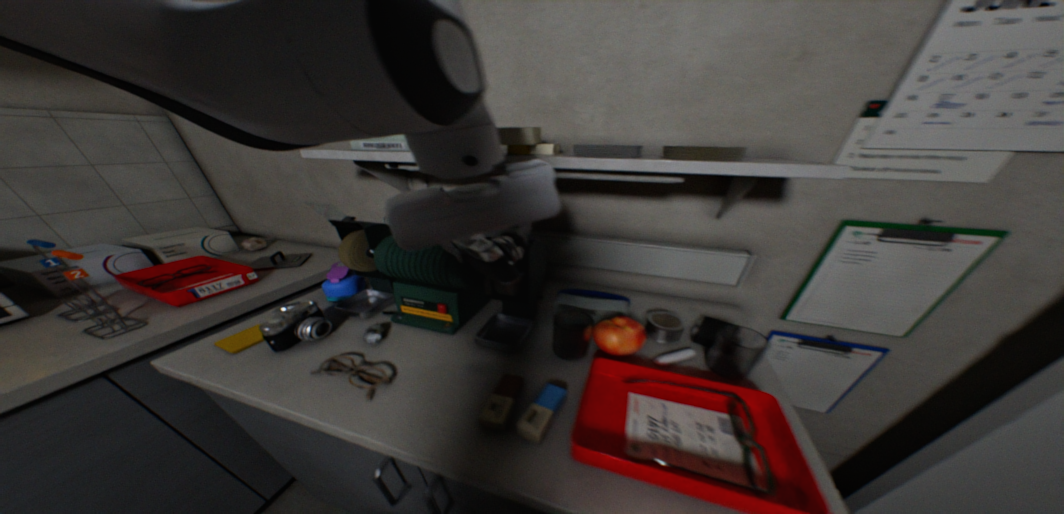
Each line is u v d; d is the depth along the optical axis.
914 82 0.440
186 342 0.637
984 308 0.573
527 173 0.350
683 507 0.316
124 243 0.924
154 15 0.147
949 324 0.606
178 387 0.640
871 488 0.735
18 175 0.746
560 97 0.594
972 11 0.392
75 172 0.819
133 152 0.904
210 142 0.962
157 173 0.956
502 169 0.539
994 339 0.596
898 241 0.550
